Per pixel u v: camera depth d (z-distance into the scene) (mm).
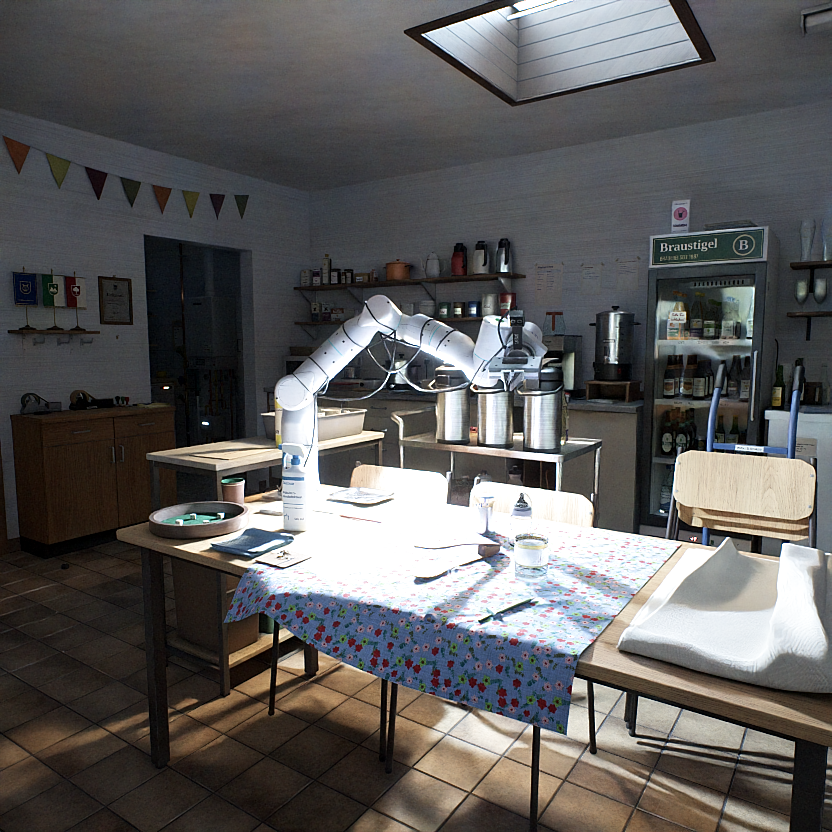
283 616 1354
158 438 4382
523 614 1287
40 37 2929
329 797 1837
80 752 2041
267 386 5664
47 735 2130
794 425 2247
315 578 1484
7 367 3923
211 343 6400
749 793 1851
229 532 1839
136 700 2338
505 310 4741
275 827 1724
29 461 3863
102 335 4403
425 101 3710
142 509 4314
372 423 5031
